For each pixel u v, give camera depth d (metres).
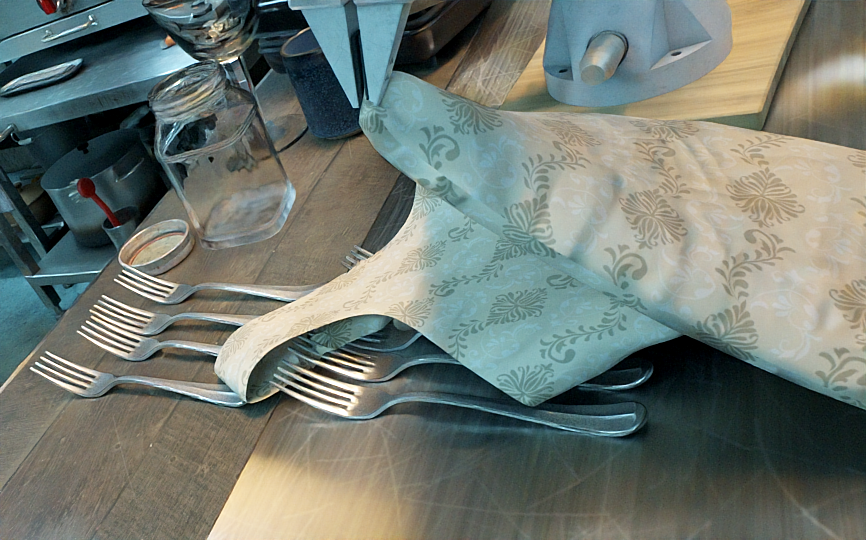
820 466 0.336
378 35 0.323
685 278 0.316
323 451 0.461
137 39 1.818
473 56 0.809
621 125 0.387
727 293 0.314
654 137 0.376
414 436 0.441
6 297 2.614
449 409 0.446
